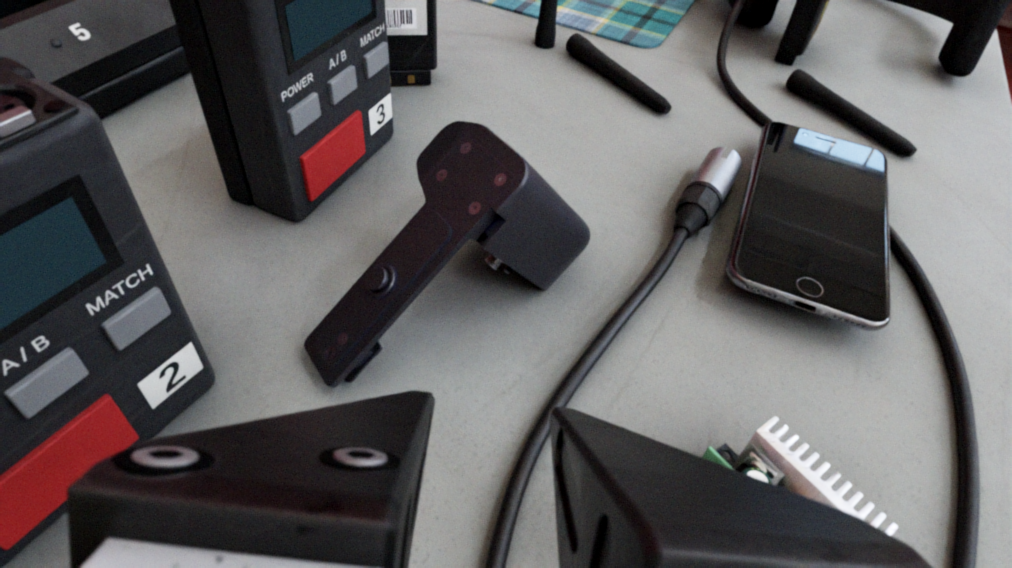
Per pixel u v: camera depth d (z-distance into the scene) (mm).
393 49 359
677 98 391
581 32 448
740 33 468
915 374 249
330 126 278
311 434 70
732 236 301
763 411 232
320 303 254
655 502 61
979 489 209
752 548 53
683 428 225
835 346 257
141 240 169
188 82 365
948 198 337
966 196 340
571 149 343
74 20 314
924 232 315
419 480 91
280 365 231
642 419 226
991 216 329
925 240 310
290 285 259
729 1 471
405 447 70
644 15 472
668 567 51
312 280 262
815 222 284
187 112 343
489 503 200
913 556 55
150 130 329
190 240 273
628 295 269
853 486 213
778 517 61
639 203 314
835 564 52
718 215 312
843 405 236
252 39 221
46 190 140
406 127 347
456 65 400
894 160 360
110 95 328
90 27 318
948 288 287
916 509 208
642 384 237
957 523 205
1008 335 268
